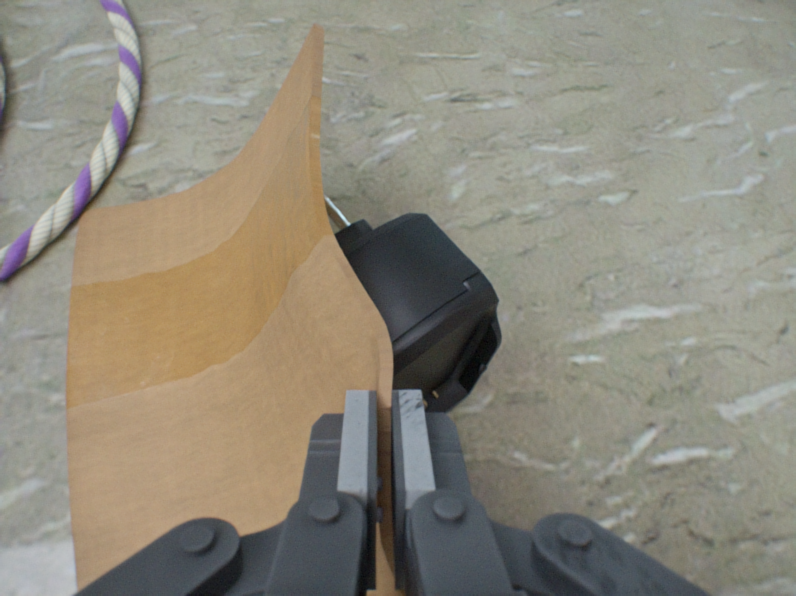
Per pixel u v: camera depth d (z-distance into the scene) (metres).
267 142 0.210
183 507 0.196
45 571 0.191
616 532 0.212
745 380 0.243
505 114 0.293
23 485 0.202
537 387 0.233
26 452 0.206
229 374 0.203
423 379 0.184
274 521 0.185
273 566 0.083
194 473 0.199
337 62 0.298
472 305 0.159
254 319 0.194
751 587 0.208
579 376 0.237
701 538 0.214
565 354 0.241
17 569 0.191
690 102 0.309
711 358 0.246
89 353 0.219
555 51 0.316
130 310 0.227
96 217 0.245
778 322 0.256
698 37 0.331
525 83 0.304
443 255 0.165
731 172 0.290
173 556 0.084
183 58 0.291
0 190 0.250
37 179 0.254
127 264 0.236
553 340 0.243
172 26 0.299
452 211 0.266
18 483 0.202
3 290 0.231
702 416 0.234
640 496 0.219
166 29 0.298
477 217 0.266
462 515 0.092
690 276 0.262
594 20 0.329
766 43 0.334
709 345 0.248
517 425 0.226
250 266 0.202
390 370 0.135
